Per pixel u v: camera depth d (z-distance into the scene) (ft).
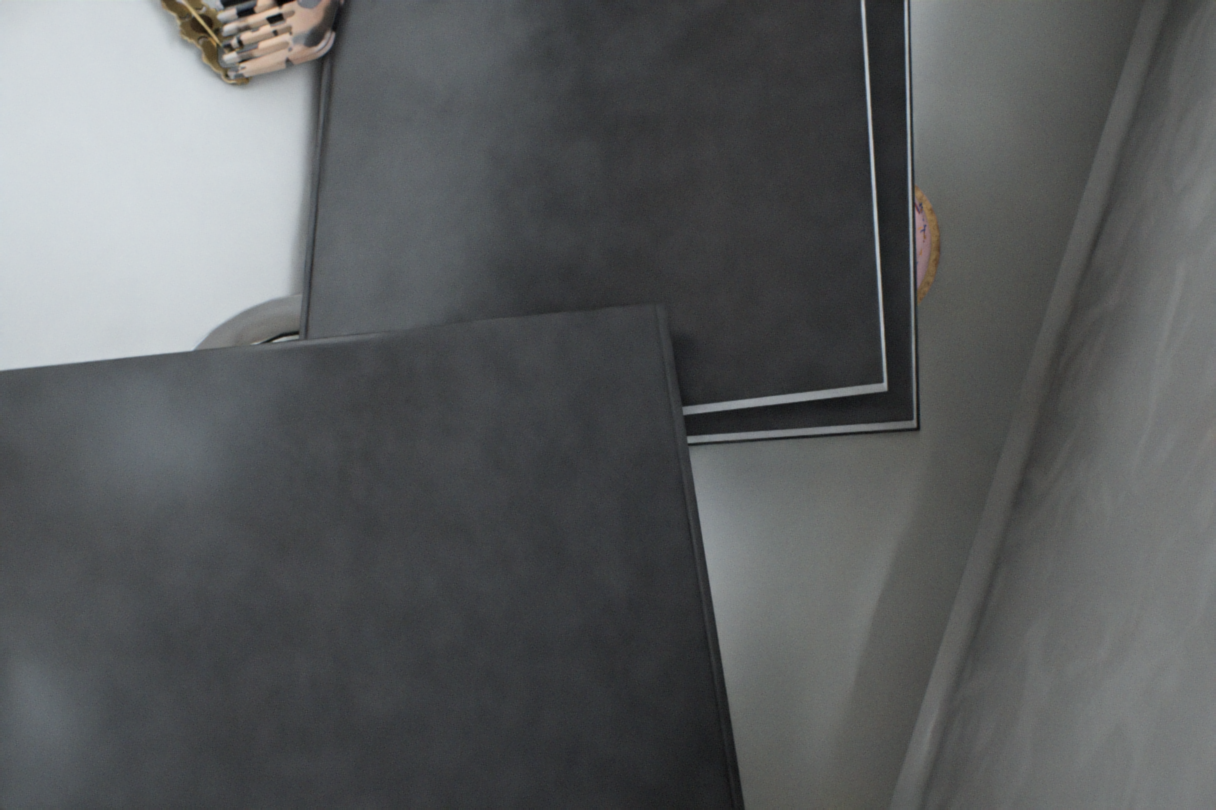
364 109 1.379
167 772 0.894
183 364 0.921
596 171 1.251
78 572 0.875
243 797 0.918
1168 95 1.332
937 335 1.391
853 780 1.257
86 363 0.888
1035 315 1.400
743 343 1.143
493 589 1.027
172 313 1.377
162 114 1.444
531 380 1.058
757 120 1.203
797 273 1.144
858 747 1.266
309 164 1.431
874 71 1.208
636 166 1.236
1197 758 0.710
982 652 1.222
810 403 1.137
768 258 1.158
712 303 1.165
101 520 0.885
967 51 1.491
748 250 1.168
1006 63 1.488
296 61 1.416
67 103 1.445
